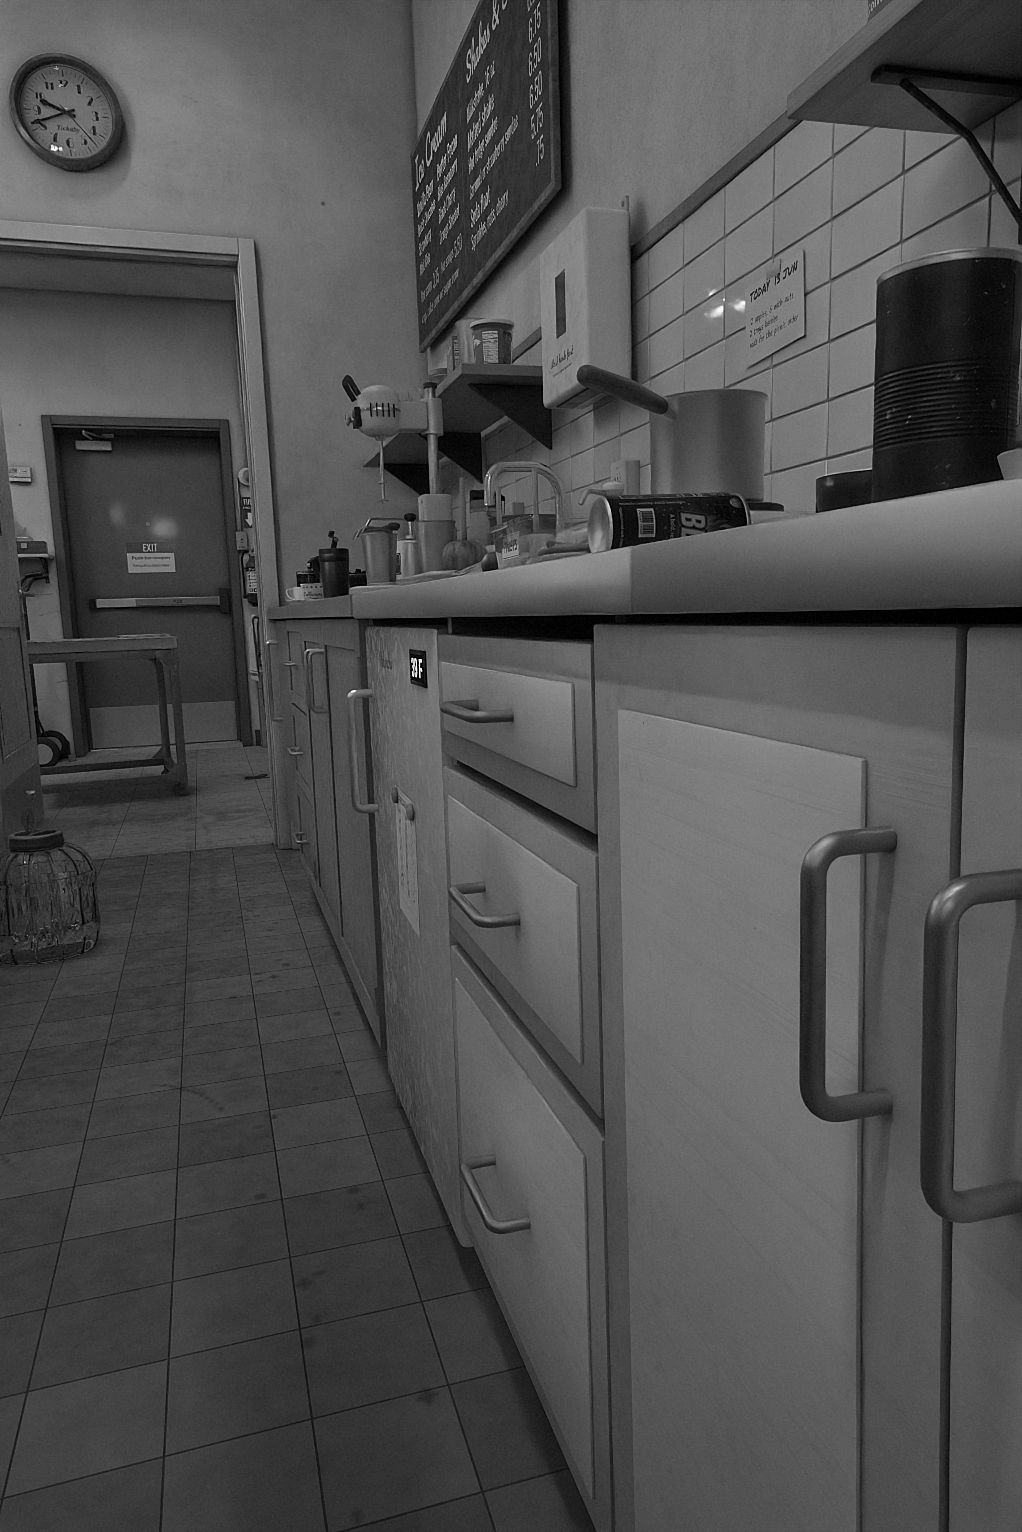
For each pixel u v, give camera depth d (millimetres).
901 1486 449
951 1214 353
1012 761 354
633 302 2114
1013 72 1077
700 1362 631
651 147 2008
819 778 460
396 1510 1045
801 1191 502
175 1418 1175
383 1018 1886
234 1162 1711
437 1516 1037
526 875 909
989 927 370
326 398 3850
